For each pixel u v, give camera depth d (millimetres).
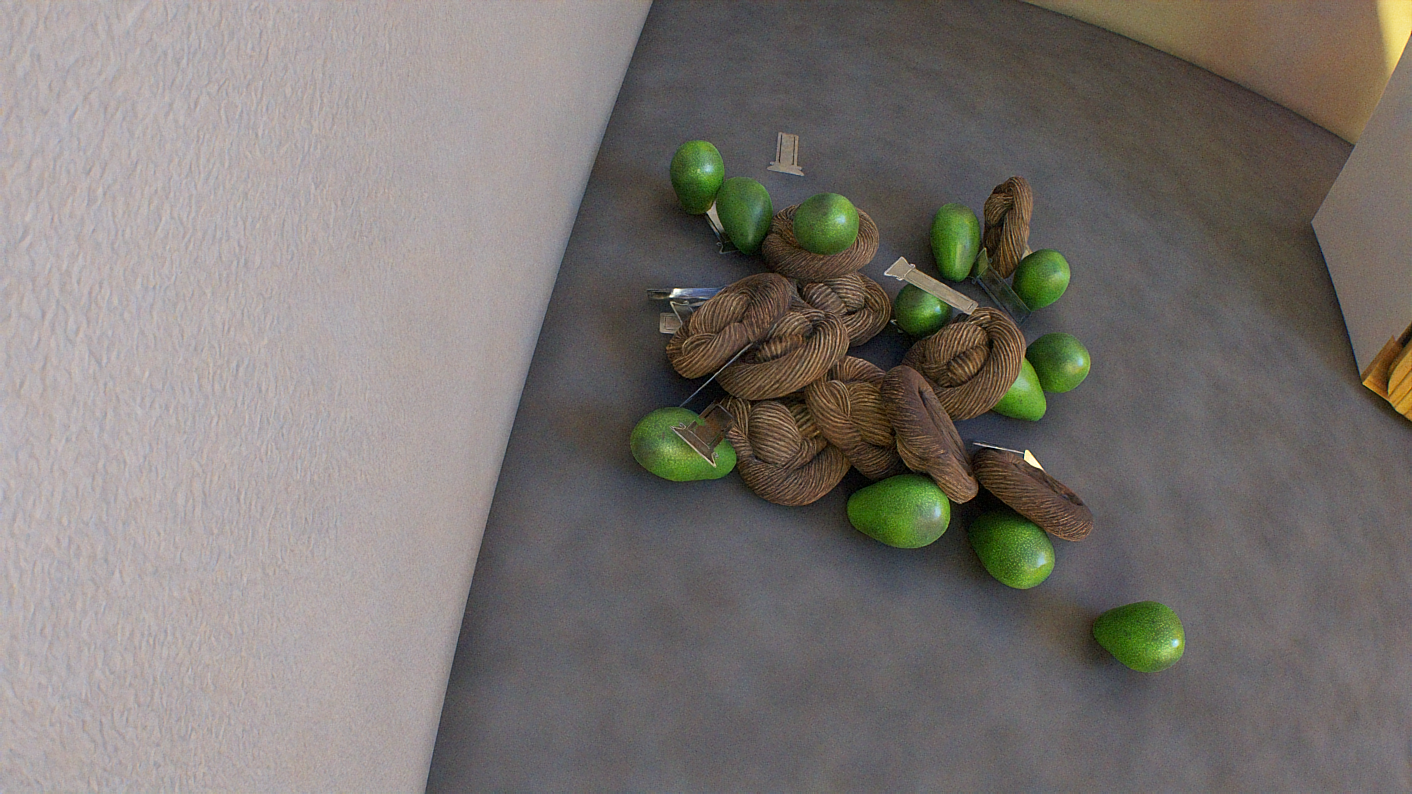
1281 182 1327
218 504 248
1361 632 695
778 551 715
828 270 847
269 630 295
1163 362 916
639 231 948
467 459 610
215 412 240
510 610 659
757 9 1376
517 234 663
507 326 684
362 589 407
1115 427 841
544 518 714
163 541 213
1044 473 751
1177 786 593
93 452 173
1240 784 590
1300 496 810
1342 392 944
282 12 224
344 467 366
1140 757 611
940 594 701
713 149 905
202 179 206
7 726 131
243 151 226
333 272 321
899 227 1003
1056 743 620
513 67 543
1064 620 693
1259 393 910
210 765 242
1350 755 600
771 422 740
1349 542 774
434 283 466
